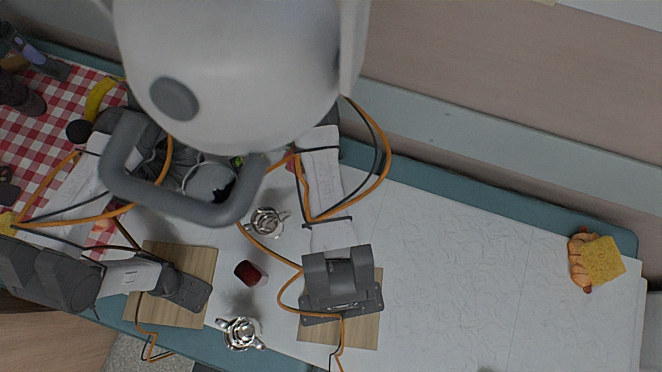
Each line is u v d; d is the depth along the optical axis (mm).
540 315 906
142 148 595
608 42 522
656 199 845
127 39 160
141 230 954
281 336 885
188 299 885
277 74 163
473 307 909
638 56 527
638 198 867
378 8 604
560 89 639
